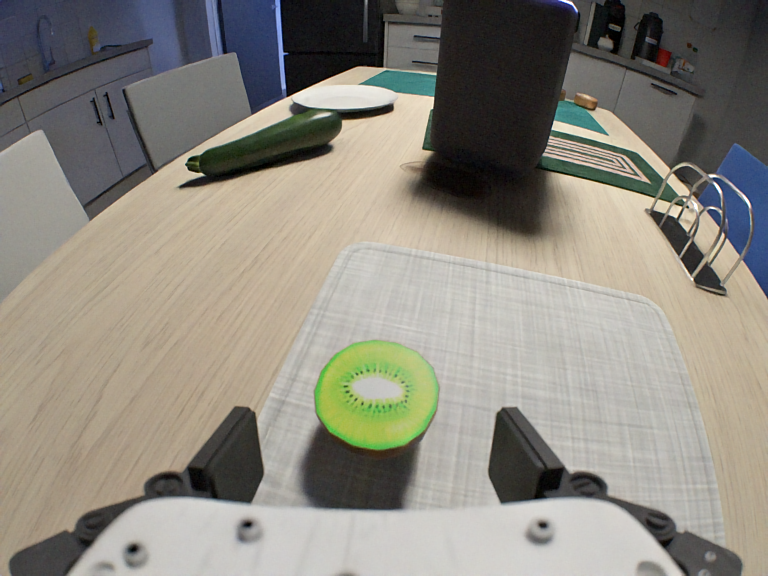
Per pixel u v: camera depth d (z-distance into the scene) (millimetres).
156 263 263
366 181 365
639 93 1380
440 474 154
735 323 229
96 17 1462
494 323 224
